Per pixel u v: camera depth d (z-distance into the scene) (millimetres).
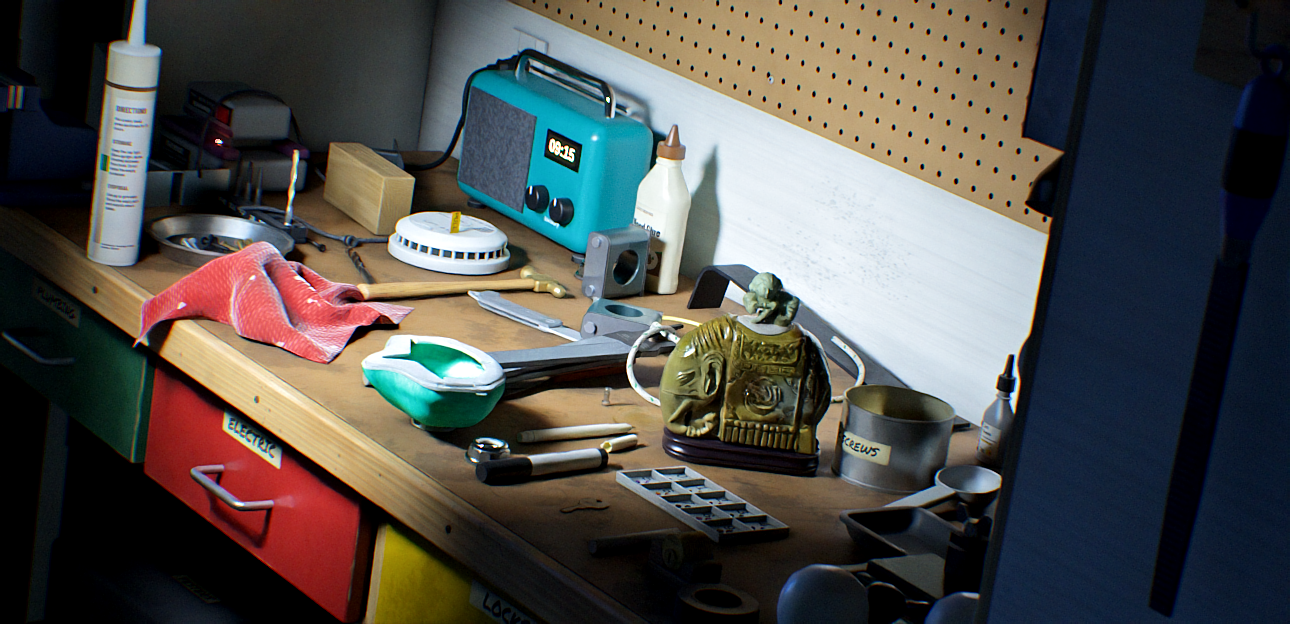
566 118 3468
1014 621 1923
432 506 2716
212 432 3083
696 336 2875
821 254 3318
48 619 3596
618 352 3054
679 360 2875
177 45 3692
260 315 3029
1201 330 1730
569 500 2744
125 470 3830
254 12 3736
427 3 3868
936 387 3184
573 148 3451
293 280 3116
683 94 3494
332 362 3013
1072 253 1871
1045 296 1898
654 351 3068
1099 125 1849
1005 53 3052
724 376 2875
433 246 3358
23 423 3591
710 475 2865
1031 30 3022
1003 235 3097
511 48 3746
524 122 3521
